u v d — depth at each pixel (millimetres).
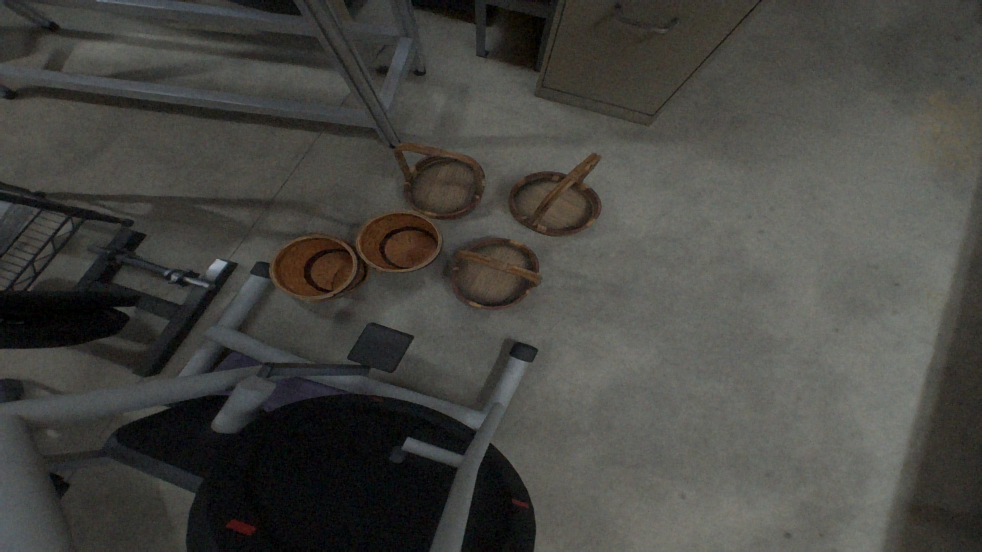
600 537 681
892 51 923
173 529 686
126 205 834
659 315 774
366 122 742
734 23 554
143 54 927
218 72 915
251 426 392
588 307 778
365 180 847
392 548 290
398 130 876
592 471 706
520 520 372
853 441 717
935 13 949
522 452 714
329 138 872
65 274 798
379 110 687
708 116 882
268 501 299
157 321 774
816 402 734
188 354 759
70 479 706
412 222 773
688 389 740
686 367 750
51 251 810
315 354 758
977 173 846
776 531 682
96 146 869
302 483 335
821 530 682
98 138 873
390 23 947
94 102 896
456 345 761
